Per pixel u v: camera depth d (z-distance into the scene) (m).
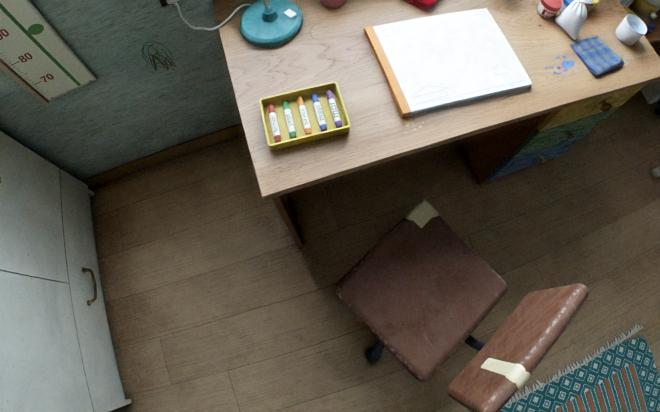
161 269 1.413
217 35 1.022
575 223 1.441
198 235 1.454
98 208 1.495
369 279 0.983
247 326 1.346
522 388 1.249
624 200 1.468
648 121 1.596
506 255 1.409
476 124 0.770
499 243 1.424
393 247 1.008
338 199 1.490
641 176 1.502
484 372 0.691
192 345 1.324
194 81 1.172
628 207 1.457
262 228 1.459
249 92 0.802
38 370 0.828
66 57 0.848
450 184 1.502
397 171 1.523
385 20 0.861
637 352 1.251
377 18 0.863
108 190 1.520
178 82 1.147
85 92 1.013
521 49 0.835
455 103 0.782
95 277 1.298
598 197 1.474
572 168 1.518
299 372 1.294
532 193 1.485
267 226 1.461
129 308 1.365
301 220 1.467
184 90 1.195
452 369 1.284
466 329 0.937
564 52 0.836
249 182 1.518
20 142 1.072
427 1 0.842
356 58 0.825
